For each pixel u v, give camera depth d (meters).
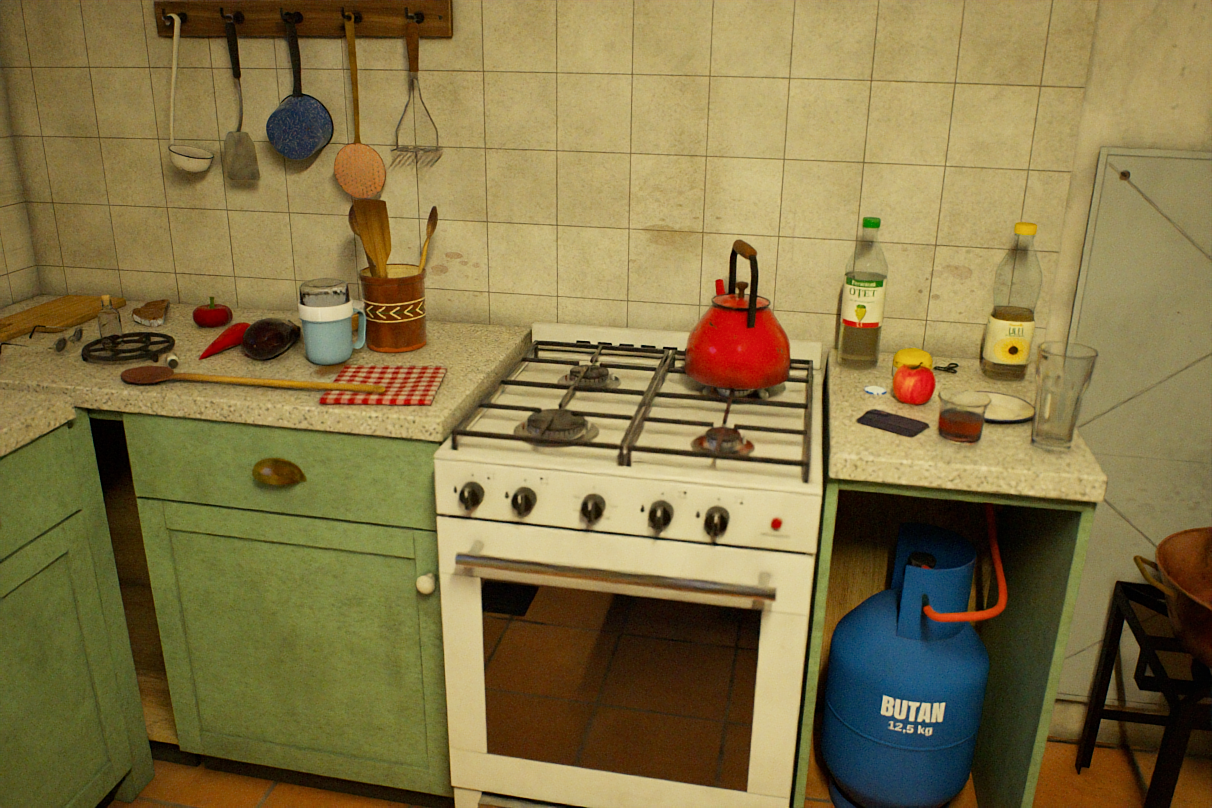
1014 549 1.924
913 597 1.801
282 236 2.196
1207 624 1.667
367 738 1.925
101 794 1.888
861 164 1.903
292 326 1.971
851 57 1.842
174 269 2.278
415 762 1.921
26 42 2.161
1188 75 1.747
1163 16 1.726
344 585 1.811
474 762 1.768
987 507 1.908
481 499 1.572
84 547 1.794
